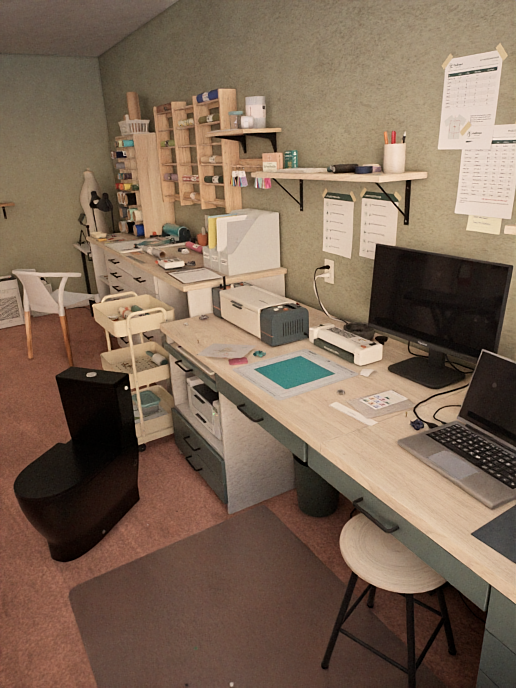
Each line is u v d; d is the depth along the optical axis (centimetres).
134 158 390.1
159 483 254.2
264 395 174.8
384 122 200.3
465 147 171.4
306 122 242.3
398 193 201.8
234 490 227.4
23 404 343.5
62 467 204.9
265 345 219.2
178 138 355.1
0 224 502.1
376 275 192.8
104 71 494.3
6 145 485.6
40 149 500.6
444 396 168.1
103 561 207.0
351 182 224.0
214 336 232.8
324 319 248.4
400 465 133.4
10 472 269.2
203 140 327.2
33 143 496.2
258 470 231.0
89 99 509.2
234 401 192.8
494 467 127.9
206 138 327.8
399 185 200.5
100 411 216.7
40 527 195.6
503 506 116.8
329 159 233.5
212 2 293.3
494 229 168.6
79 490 195.9
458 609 178.2
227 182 304.6
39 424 316.5
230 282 269.2
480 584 103.1
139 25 388.4
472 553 104.0
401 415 157.7
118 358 300.0
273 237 280.2
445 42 169.8
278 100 258.0
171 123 380.9
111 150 530.3
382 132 202.3
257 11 257.4
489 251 172.2
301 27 230.9
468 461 131.0
